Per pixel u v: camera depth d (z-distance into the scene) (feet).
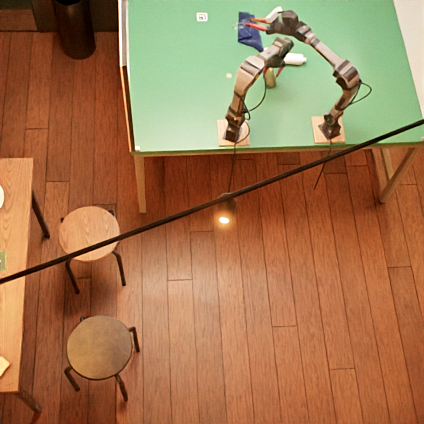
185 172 12.760
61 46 13.960
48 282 11.626
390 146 10.727
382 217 12.549
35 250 11.880
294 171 4.184
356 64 11.232
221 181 12.714
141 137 10.358
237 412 10.808
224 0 11.718
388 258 12.176
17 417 10.599
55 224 12.128
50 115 13.178
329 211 12.547
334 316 11.624
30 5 13.401
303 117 10.690
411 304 11.801
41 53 13.849
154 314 11.468
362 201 12.681
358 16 11.714
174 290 11.681
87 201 12.371
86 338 9.730
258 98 10.811
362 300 11.785
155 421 10.679
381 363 11.297
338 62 9.300
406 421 10.891
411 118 10.792
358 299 11.789
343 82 9.319
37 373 10.920
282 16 9.425
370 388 11.098
